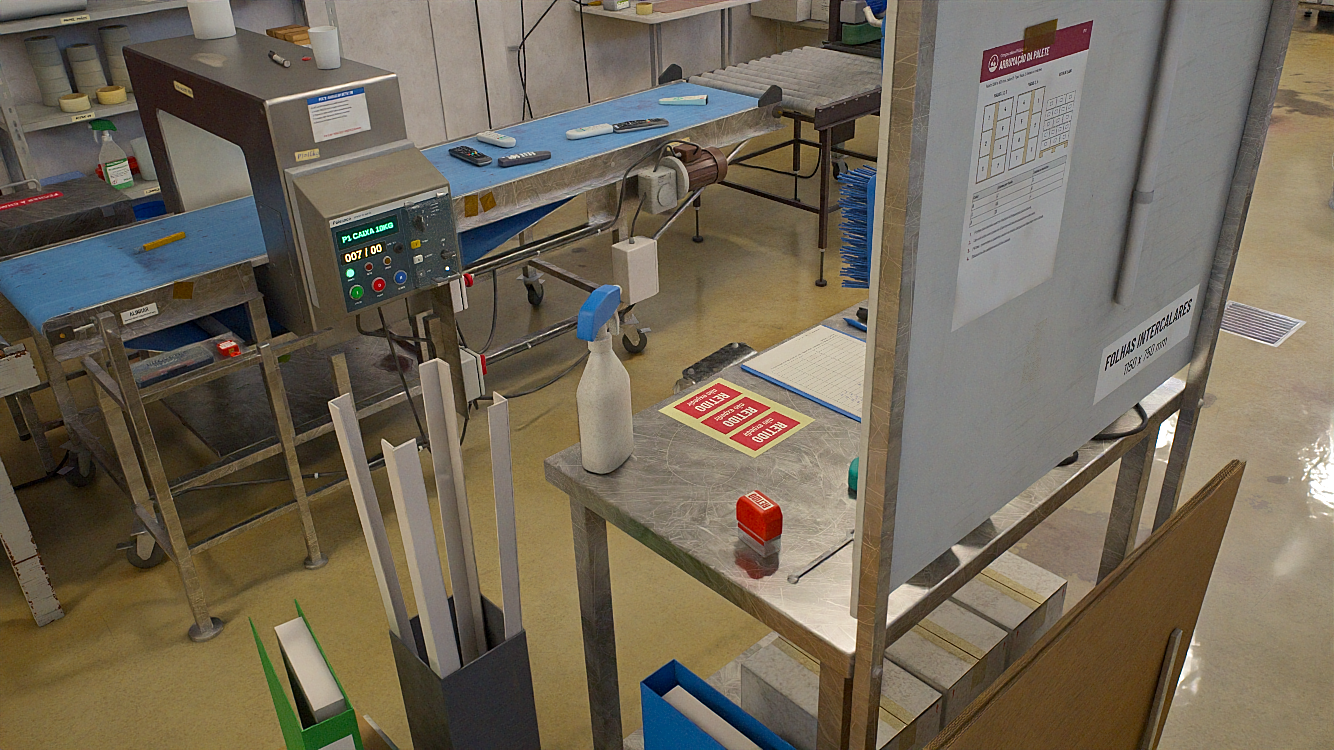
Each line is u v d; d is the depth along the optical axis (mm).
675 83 4344
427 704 1812
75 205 3133
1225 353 3712
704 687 1690
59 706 2448
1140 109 1288
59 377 3088
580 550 1708
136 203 4505
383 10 4966
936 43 956
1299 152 5585
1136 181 1350
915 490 1220
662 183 3563
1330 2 7881
